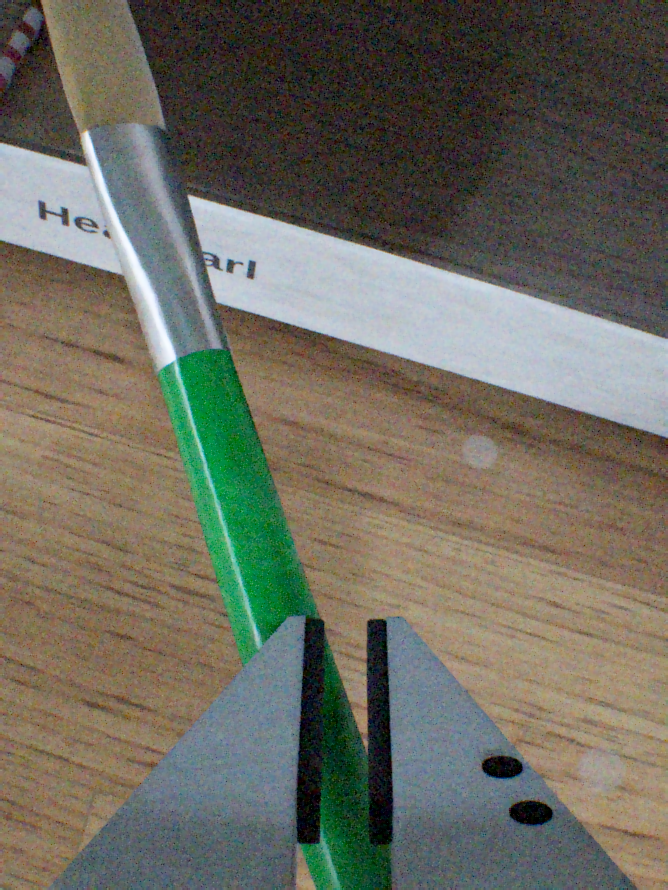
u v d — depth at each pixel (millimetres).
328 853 164
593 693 396
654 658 401
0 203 383
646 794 389
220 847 130
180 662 386
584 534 410
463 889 124
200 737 147
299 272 377
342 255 365
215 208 361
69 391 406
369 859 164
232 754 144
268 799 137
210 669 386
